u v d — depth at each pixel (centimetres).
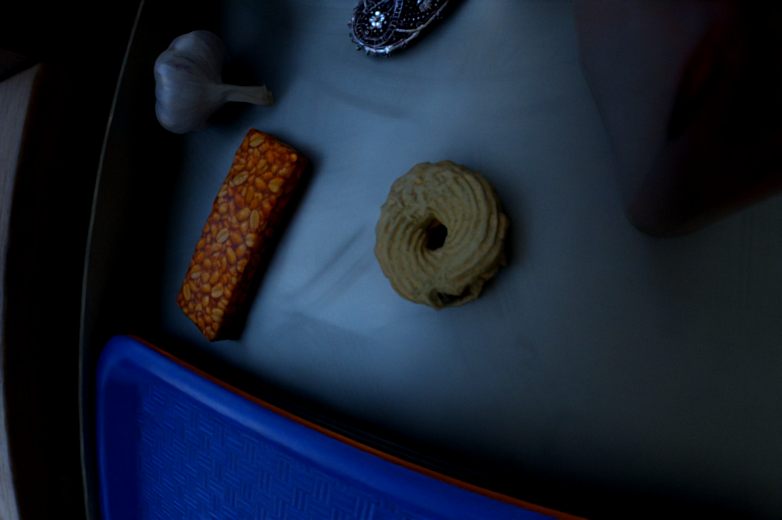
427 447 19.4
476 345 18.6
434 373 19.4
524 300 17.8
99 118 26.7
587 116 16.8
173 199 27.8
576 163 17.0
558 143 17.3
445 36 19.6
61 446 27.2
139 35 24.3
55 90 21.8
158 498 25.7
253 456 21.6
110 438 25.5
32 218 22.3
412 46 20.4
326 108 22.4
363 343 21.0
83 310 24.9
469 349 18.8
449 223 17.8
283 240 23.4
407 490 15.4
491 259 17.1
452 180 17.5
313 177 22.6
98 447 25.7
